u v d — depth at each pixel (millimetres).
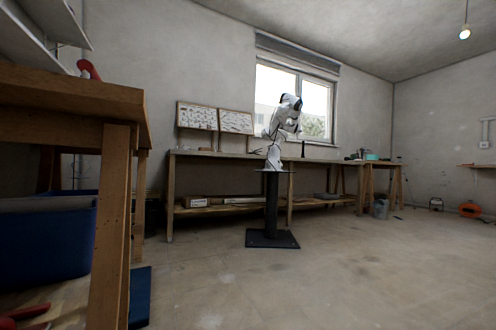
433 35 2644
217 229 1971
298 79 3047
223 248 1529
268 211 1744
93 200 681
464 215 2955
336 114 3331
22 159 1053
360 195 2719
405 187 3836
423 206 3575
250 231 1911
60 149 1177
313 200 2544
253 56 2588
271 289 1040
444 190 3332
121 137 447
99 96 312
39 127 403
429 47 2892
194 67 2246
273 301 948
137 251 1260
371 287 1094
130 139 474
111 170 429
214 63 2352
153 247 1491
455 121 3245
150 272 1094
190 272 1171
